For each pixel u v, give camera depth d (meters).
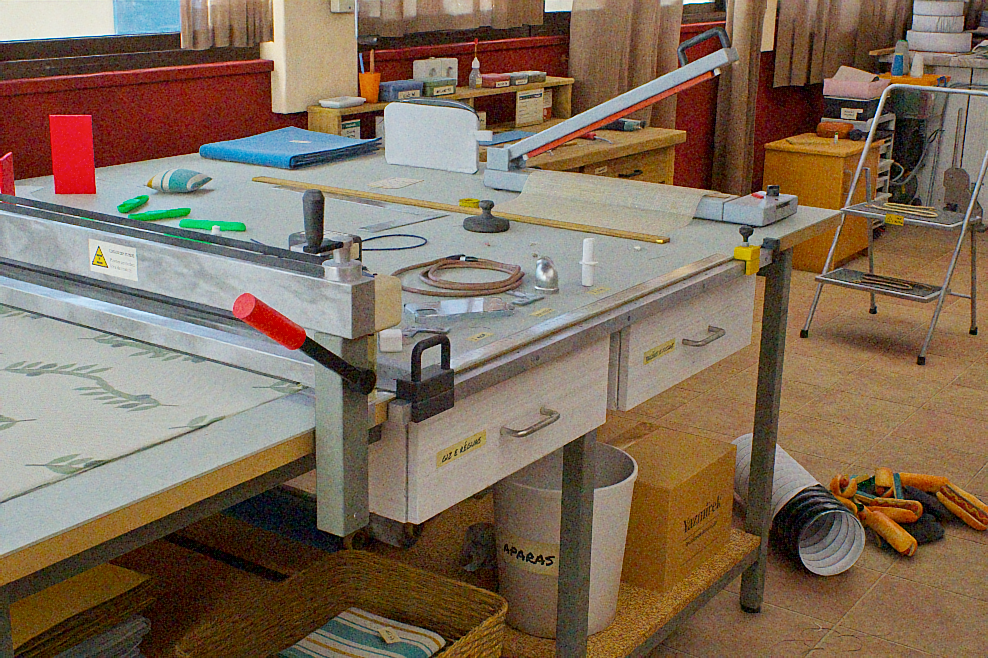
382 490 1.719
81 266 1.643
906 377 4.546
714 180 5.834
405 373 1.617
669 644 2.780
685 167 5.698
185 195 2.751
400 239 2.393
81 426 1.447
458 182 2.966
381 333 1.730
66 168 2.723
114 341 1.757
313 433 1.472
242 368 1.524
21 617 2.203
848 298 5.554
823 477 3.673
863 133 6.099
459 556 2.731
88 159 2.725
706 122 5.788
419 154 3.125
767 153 5.985
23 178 2.985
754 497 2.848
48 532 1.198
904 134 6.794
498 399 1.805
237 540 2.780
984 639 2.828
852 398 4.322
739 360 4.692
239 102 3.487
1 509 1.243
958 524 3.392
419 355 1.557
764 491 2.831
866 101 6.277
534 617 2.407
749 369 4.595
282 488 2.872
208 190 2.810
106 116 3.143
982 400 4.331
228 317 1.734
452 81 3.960
